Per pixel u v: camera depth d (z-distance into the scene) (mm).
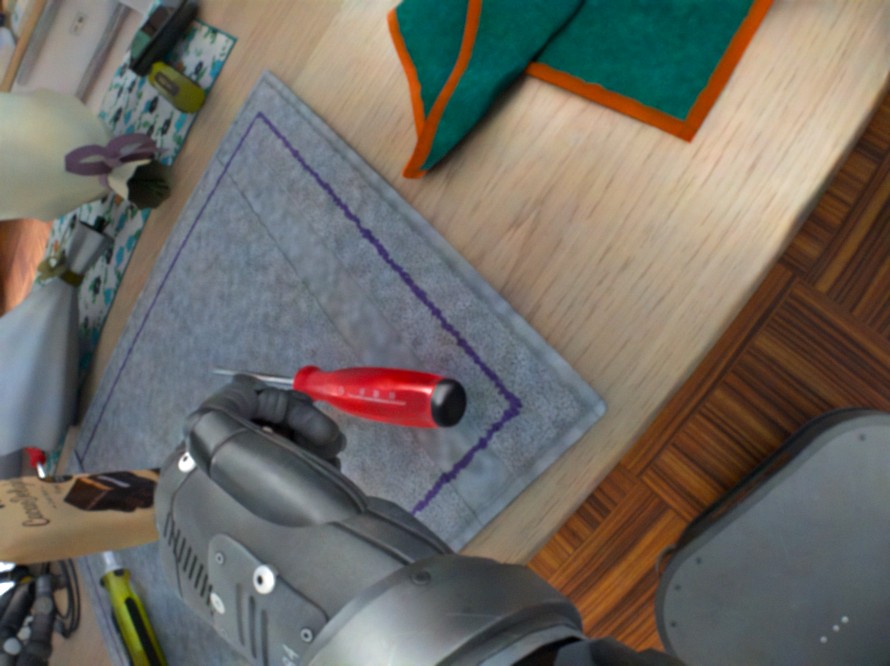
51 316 461
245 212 371
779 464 579
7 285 3381
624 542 876
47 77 1343
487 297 252
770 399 774
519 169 254
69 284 482
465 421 252
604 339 223
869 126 711
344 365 299
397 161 299
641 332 214
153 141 460
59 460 561
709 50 205
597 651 71
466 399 243
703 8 207
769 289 791
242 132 389
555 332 236
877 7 166
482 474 244
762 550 553
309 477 113
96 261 539
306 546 103
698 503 817
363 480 283
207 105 437
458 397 237
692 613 586
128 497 276
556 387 228
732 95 200
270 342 338
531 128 253
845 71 174
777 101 190
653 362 210
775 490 555
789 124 187
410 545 103
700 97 206
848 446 515
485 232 261
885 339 684
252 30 413
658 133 217
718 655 561
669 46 215
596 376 223
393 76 310
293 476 113
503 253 255
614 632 863
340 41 343
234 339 361
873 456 498
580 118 239
